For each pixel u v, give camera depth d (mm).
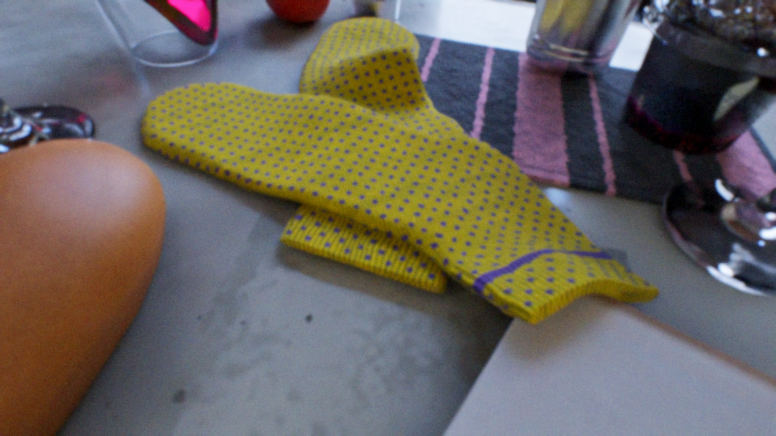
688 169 258
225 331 171
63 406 132
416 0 439
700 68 231
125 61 314
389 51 272
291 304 181
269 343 168
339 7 413
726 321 188
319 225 202
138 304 163
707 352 149
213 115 260
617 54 377
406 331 176
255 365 162
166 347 165
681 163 262
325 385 158
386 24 359
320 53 319
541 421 131
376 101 272
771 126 307
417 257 192
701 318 189
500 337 176
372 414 152
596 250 199
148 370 158
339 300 184
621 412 134
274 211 218
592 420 132
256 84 303
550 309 150
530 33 325
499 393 137
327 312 180
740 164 265
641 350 149
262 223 212
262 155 235
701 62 229
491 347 173
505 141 267
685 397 137
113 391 152
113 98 280
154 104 264
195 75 306
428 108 272
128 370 158
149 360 161
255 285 187
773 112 322
